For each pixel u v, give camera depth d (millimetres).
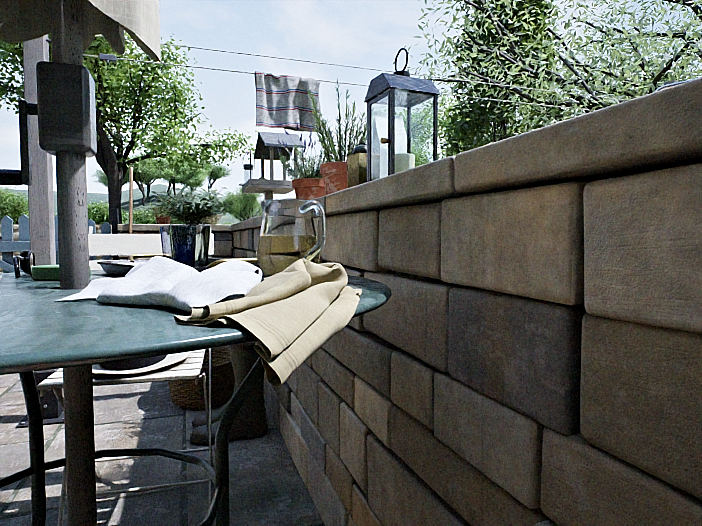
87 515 699
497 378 578
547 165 468
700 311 346
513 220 539
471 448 635
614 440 426
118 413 2204
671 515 378
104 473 1641
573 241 459
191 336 346
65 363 299
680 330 371
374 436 991
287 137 3041
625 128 384
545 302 510
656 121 359
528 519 541
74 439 687
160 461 1728
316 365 1385
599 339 439
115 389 2556
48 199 2087
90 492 702
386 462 906
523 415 544
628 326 411
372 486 979
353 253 1059
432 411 745
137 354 321
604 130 404
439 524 723
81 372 687
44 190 2080
